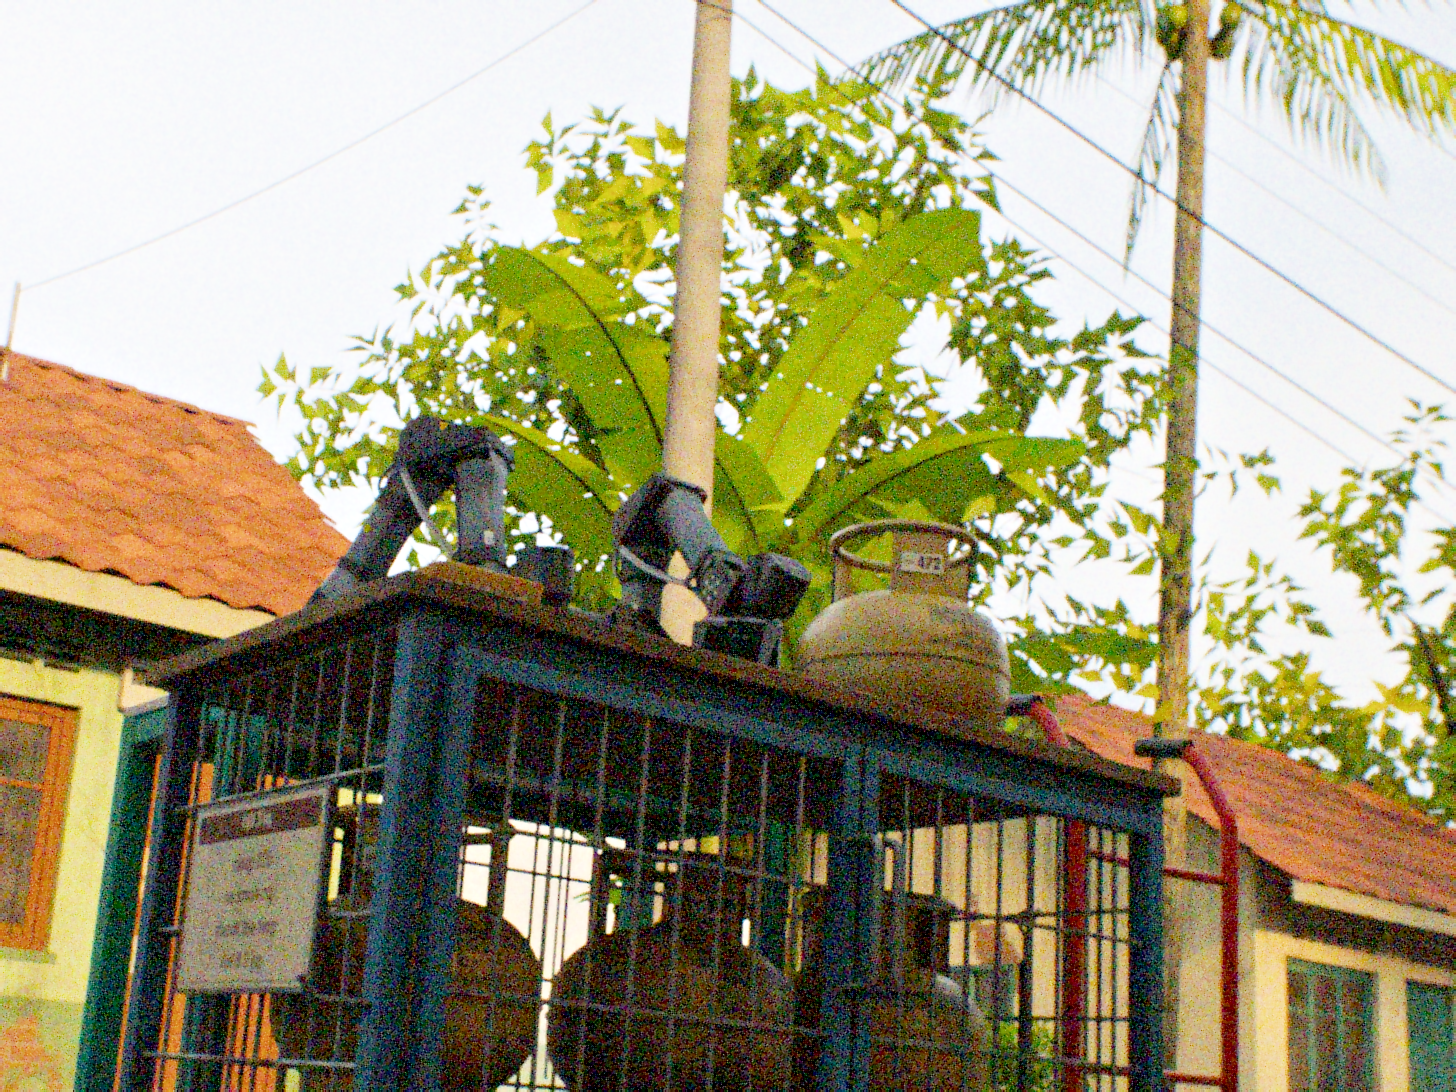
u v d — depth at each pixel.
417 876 1.407
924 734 1.790
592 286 8.296
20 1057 7.471
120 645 7.997
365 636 1.526
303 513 9.591
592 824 2.598
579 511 8.790
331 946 1.592
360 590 1.486
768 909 2.390
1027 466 8.621
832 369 9.556
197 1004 1.885
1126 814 1.929
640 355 8.691
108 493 8.334
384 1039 1.370
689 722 1.574
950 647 2.036
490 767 2.153
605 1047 1.745
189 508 8.666
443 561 1.535
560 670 1.526
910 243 9.169
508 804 1.455
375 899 1.404
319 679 1.582
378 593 1.458
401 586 1.428
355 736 2.043
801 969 2.090
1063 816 1.874
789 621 9.405
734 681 1.631
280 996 1.624
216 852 1.664
